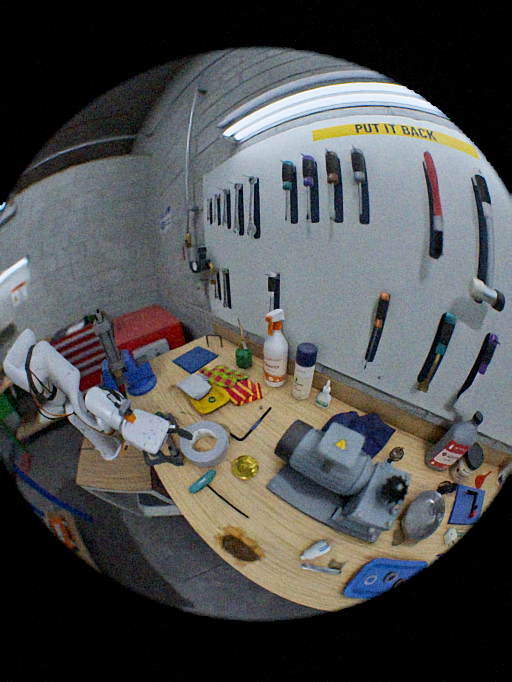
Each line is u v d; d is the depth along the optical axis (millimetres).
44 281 804
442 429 279
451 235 171
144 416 345
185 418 509
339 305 455
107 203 1073
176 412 528
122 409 275
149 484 393
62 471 503
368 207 292
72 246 969
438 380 285
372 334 408
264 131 352
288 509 261
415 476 238
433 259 230
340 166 279
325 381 583
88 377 1196
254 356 835
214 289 889
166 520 597
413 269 277
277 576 96
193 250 968
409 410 383
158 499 600
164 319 1272
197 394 579
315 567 105
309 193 377
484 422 143
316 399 552
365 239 335
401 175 189
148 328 1129
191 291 1164
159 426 346
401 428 395
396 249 290
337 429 299
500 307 91
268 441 443
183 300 1349
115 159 808
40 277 742
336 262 415
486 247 100
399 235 270
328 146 261
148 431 319
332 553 133
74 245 988
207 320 1122
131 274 1648
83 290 1251
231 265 725
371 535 137
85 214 932
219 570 310
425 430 326
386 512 141
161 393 603
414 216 222
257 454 406
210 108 383
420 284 275
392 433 381
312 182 329
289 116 260
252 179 475
